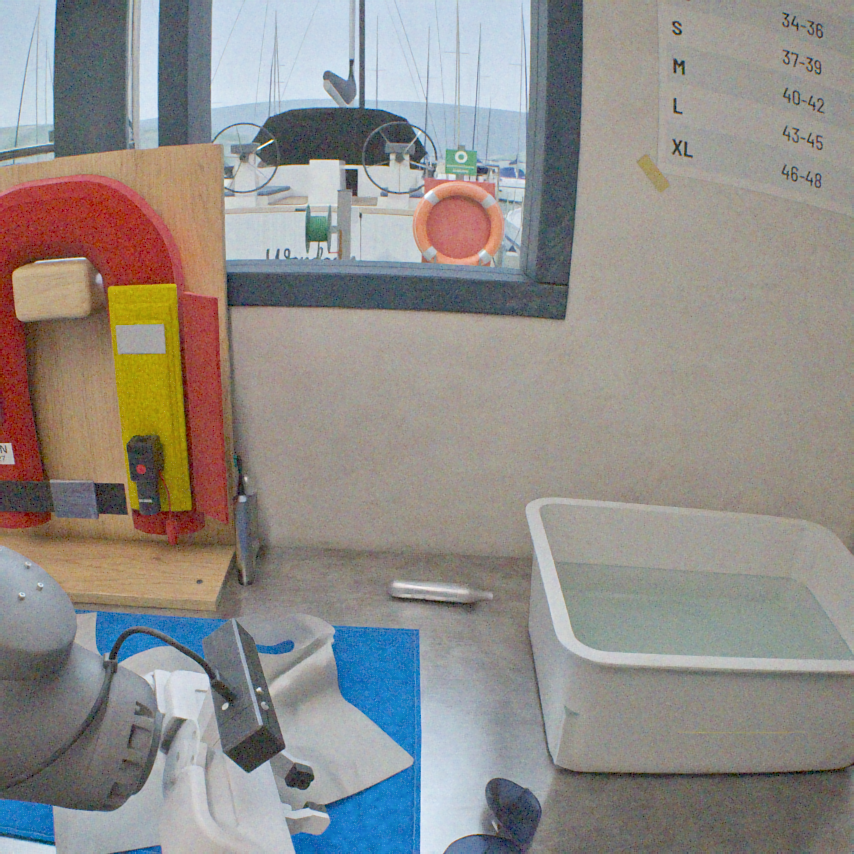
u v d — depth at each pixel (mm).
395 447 1001
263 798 474
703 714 634
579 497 1014
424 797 674
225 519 909
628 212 813
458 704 790
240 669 469
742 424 934
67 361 930
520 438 979
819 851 576
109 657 447
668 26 676
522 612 943
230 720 436
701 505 1002
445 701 794
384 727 753
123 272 800
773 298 840
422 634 901
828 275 809
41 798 418
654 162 775
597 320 888
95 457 998
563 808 657
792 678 599
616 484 999
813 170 738
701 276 841
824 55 647
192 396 863
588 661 602
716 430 944
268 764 514
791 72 672
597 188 803
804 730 635
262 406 986
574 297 876
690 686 616
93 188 758
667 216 808
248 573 984
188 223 831
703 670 604
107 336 909
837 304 827
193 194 812
